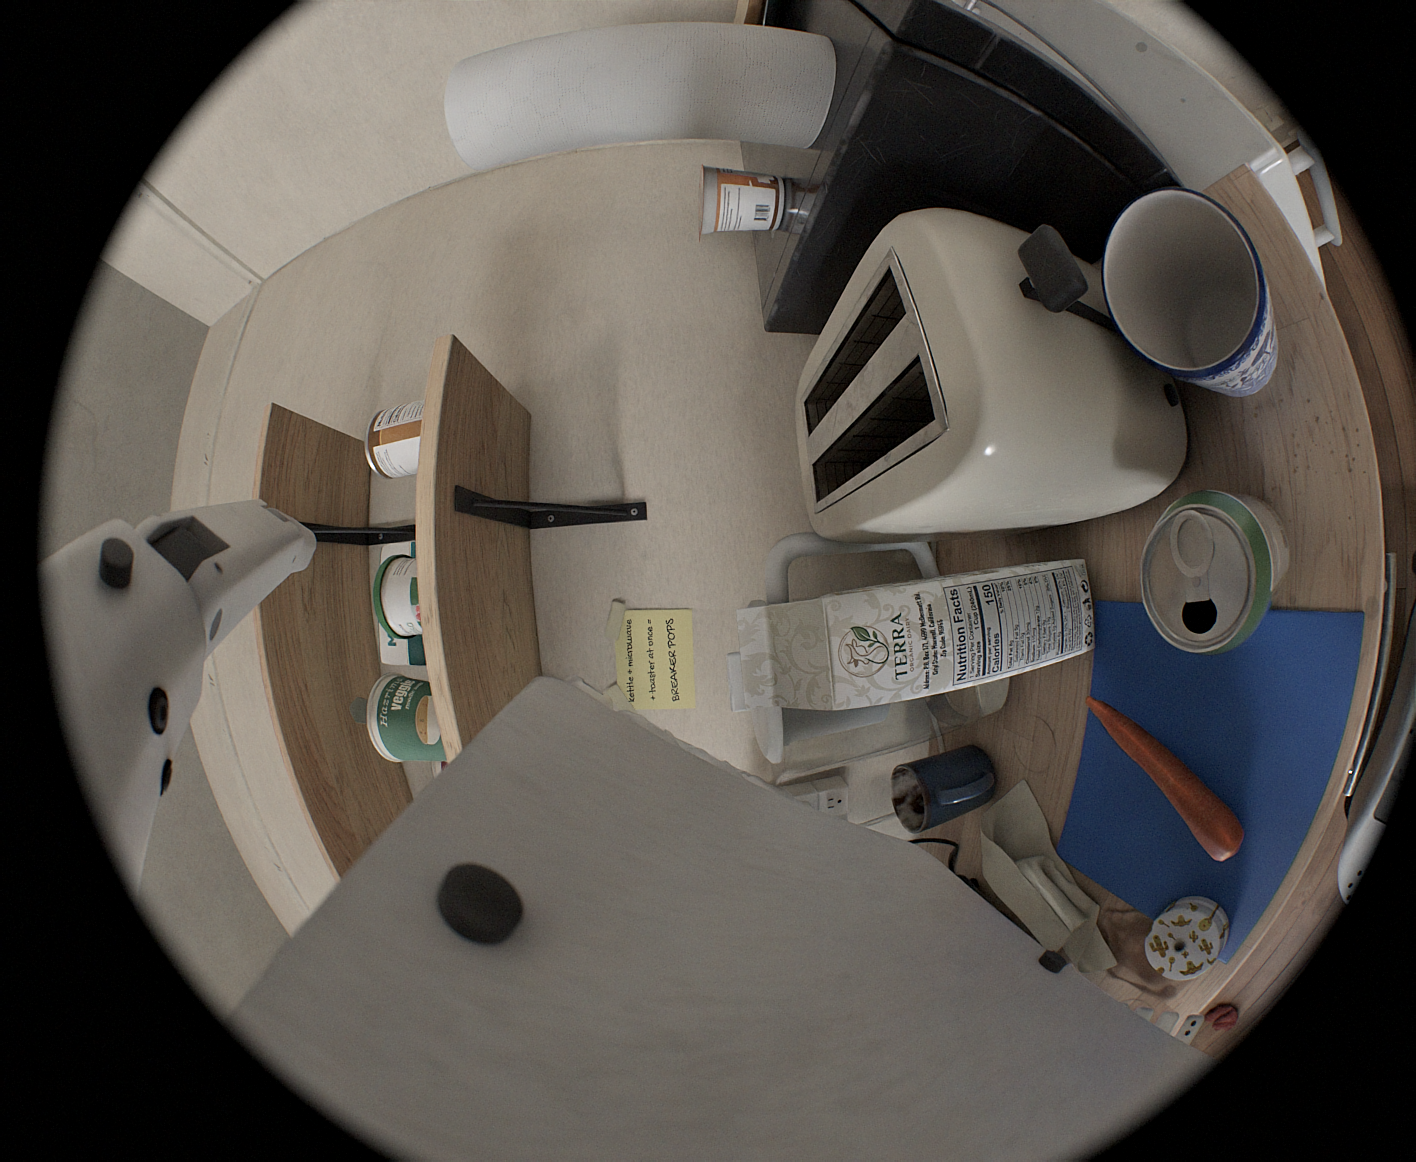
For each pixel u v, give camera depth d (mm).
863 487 230
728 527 486
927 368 150
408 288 429
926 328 145
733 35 95
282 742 200
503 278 455
